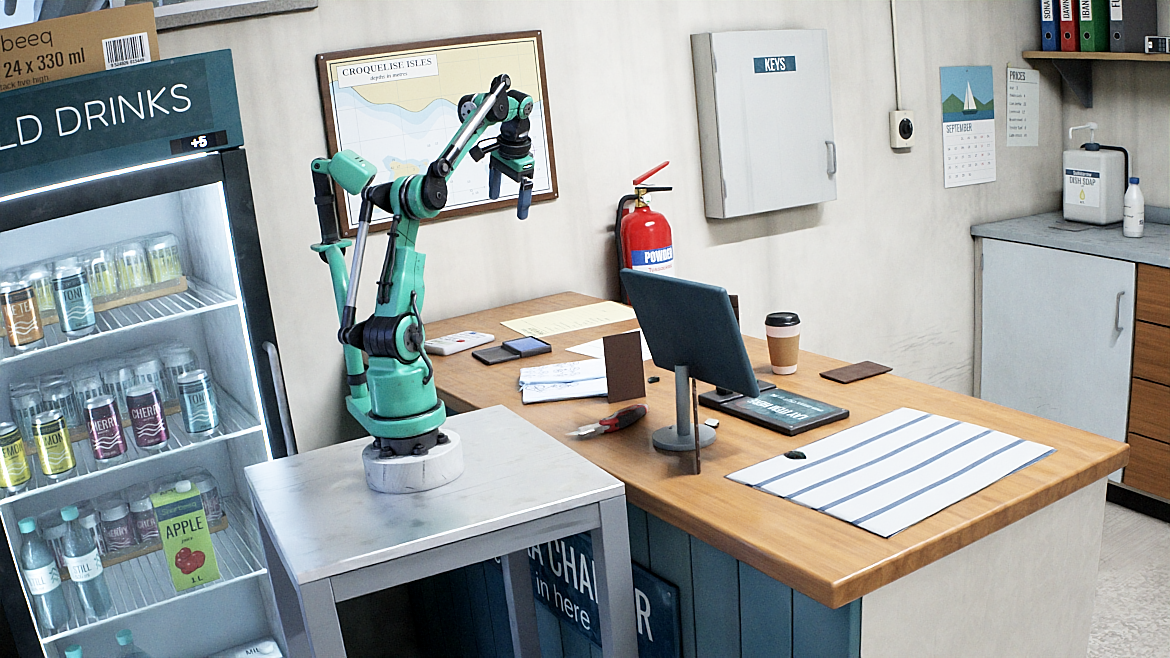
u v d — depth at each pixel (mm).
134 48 1705
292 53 2251
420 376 1430
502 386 2012
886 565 1193
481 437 1637
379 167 2424
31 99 1484
